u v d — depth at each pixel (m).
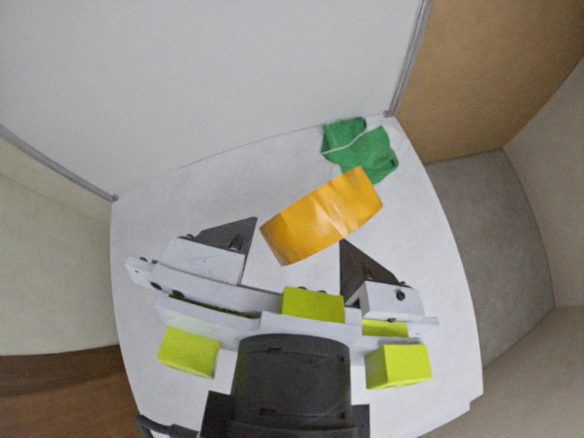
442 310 0.436
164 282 0.090
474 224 1.308
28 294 0.459
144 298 0.524
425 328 0.125
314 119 0.587
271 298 0.100
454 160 1.467
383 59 0.407
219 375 0.450
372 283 0.124
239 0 0.235
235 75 0.391
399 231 0.504
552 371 0.448
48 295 0.575
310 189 0.559
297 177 0.573
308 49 0.366
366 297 0.117
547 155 0.932
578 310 0.624
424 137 1.130
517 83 0.638
